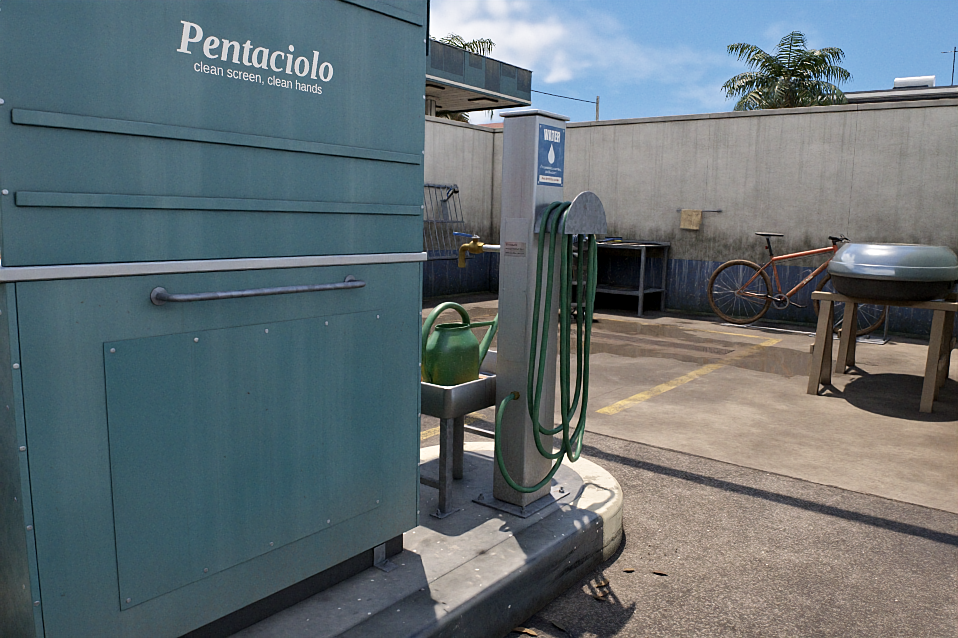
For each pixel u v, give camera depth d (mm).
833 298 4306
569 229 1906
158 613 1268
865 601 1895
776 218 7423
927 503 2587
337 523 1596
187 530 1297
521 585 1765
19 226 1024
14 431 1054
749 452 3162
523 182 2004
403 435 1743
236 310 1334
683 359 5328
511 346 2084
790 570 2071
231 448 1355
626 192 8471
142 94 1147
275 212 1380
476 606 1619
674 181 8085
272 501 1445
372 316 1614
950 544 2246
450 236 9120
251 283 1354
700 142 7850
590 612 1833
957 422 3709
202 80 1228
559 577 1912
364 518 1666
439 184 8846
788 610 1850
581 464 2534
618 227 8582
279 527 1467
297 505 1499
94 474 1151
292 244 1420
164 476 1250
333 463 1568
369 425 1644
